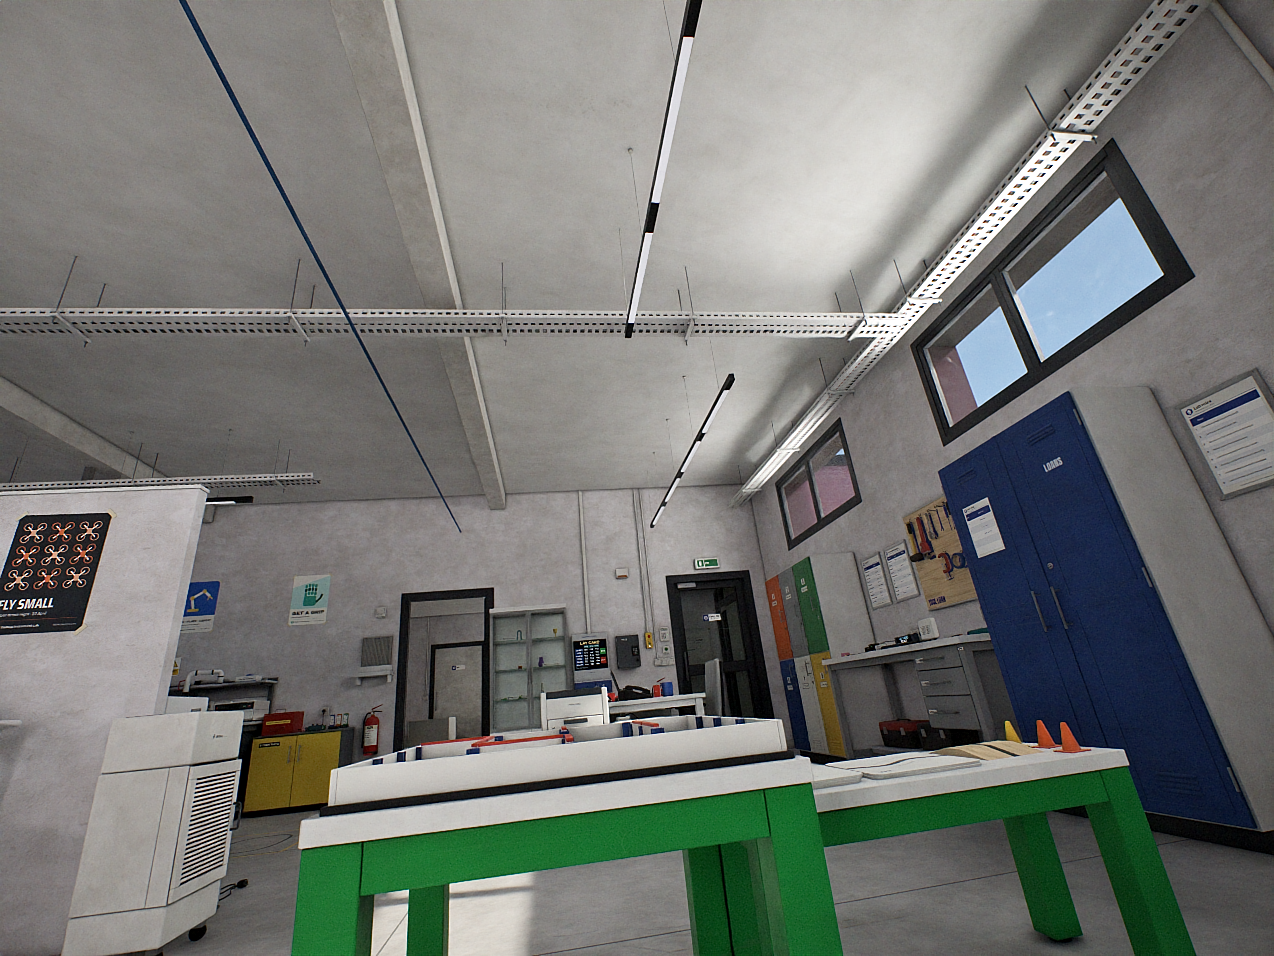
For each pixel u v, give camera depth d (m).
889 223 3.711
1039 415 2.780
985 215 3.250
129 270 3.456
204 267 3.495
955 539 4.031
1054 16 2.592
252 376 4.602
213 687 6.184
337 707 6.381
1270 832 1.956
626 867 2.664
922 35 2.621
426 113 2.743
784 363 5.212
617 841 0.864
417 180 2.836
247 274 3.584
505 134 2.884
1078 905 1.741
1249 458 2.322
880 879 2.157
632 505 7.803
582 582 7.301
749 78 2.736
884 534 4.913
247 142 2.786
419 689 10.790
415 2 2.310
